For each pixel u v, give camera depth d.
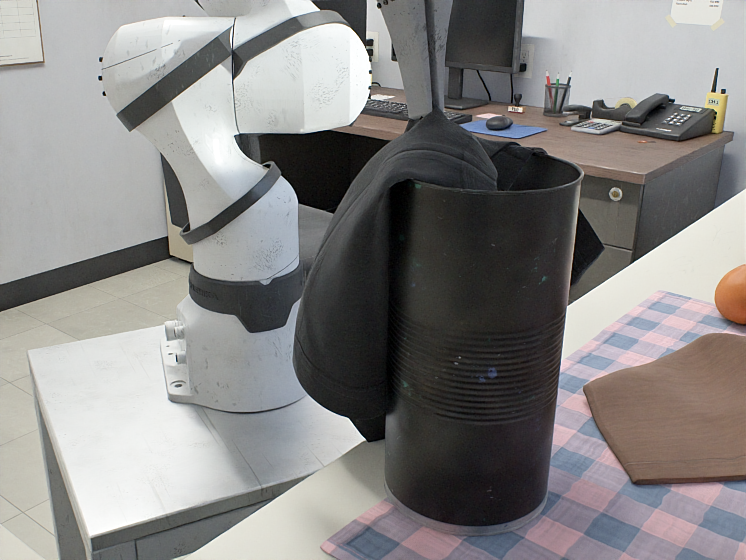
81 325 2.872
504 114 2.685
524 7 2.849
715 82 2.405
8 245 2.940
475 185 0.422
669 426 0.564
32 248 3.017
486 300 0.410
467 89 3.082
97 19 3.002
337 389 0.474
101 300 3.083
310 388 0.485
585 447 0.549
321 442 0.804
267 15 0.769
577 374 0.645
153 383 0.911
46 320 2.907
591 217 2.103
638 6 2.607
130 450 0.787
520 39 2.639
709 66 2.523
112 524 0.684
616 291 0.816
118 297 3.112
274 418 0.845
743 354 0.612
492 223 0.396
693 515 0.483
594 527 0.471
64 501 1.033
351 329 0.452
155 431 0.819
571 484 0.510
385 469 0.498
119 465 0.763
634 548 0.455
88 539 0.671
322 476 0.517
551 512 0.483
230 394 0.853
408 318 0.436
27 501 1.942
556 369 0.451
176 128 0.763
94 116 3.087
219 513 0.723
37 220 3.006
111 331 2.829
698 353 0.640
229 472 0.755
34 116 2.901
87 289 3.183
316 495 0.499
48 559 1.757
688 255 0.921
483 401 0.431
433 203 0.402
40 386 0.901
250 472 0.756
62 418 0.839
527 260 0.405
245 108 0.763
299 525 0.472
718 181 2.509
